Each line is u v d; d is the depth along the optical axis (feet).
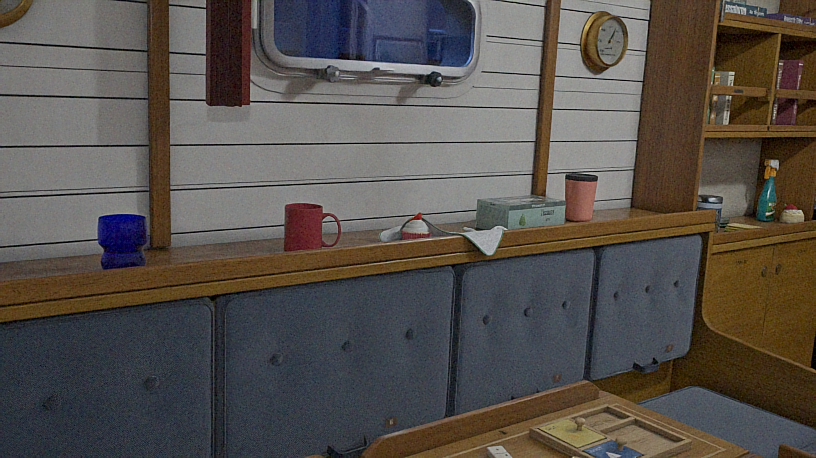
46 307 4.095
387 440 3.856
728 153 9.377
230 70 5.162
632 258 7.018
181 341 4.597
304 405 5.180
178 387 4.654
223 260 4.647
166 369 4.595
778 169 9.627
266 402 5.017
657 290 7.366
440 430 4.059
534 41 7.244
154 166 5.284
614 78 7.988
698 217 7.484
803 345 9.340
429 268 5.681
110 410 4.413
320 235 5.507
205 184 5.594
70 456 4.322
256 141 5.765
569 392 4.633
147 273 4.383
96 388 4.352
